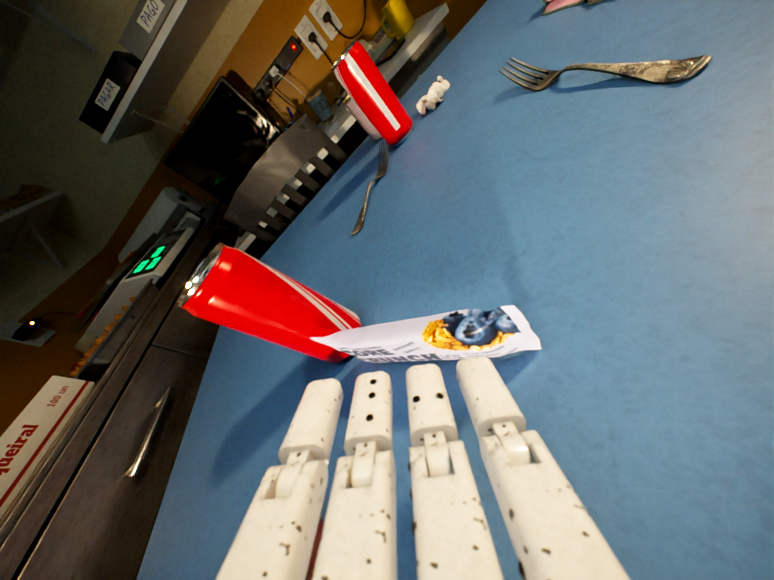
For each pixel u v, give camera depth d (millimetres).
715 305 112
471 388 82
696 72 165
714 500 89
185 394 602
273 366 351
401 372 205
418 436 72
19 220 963
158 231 1160
